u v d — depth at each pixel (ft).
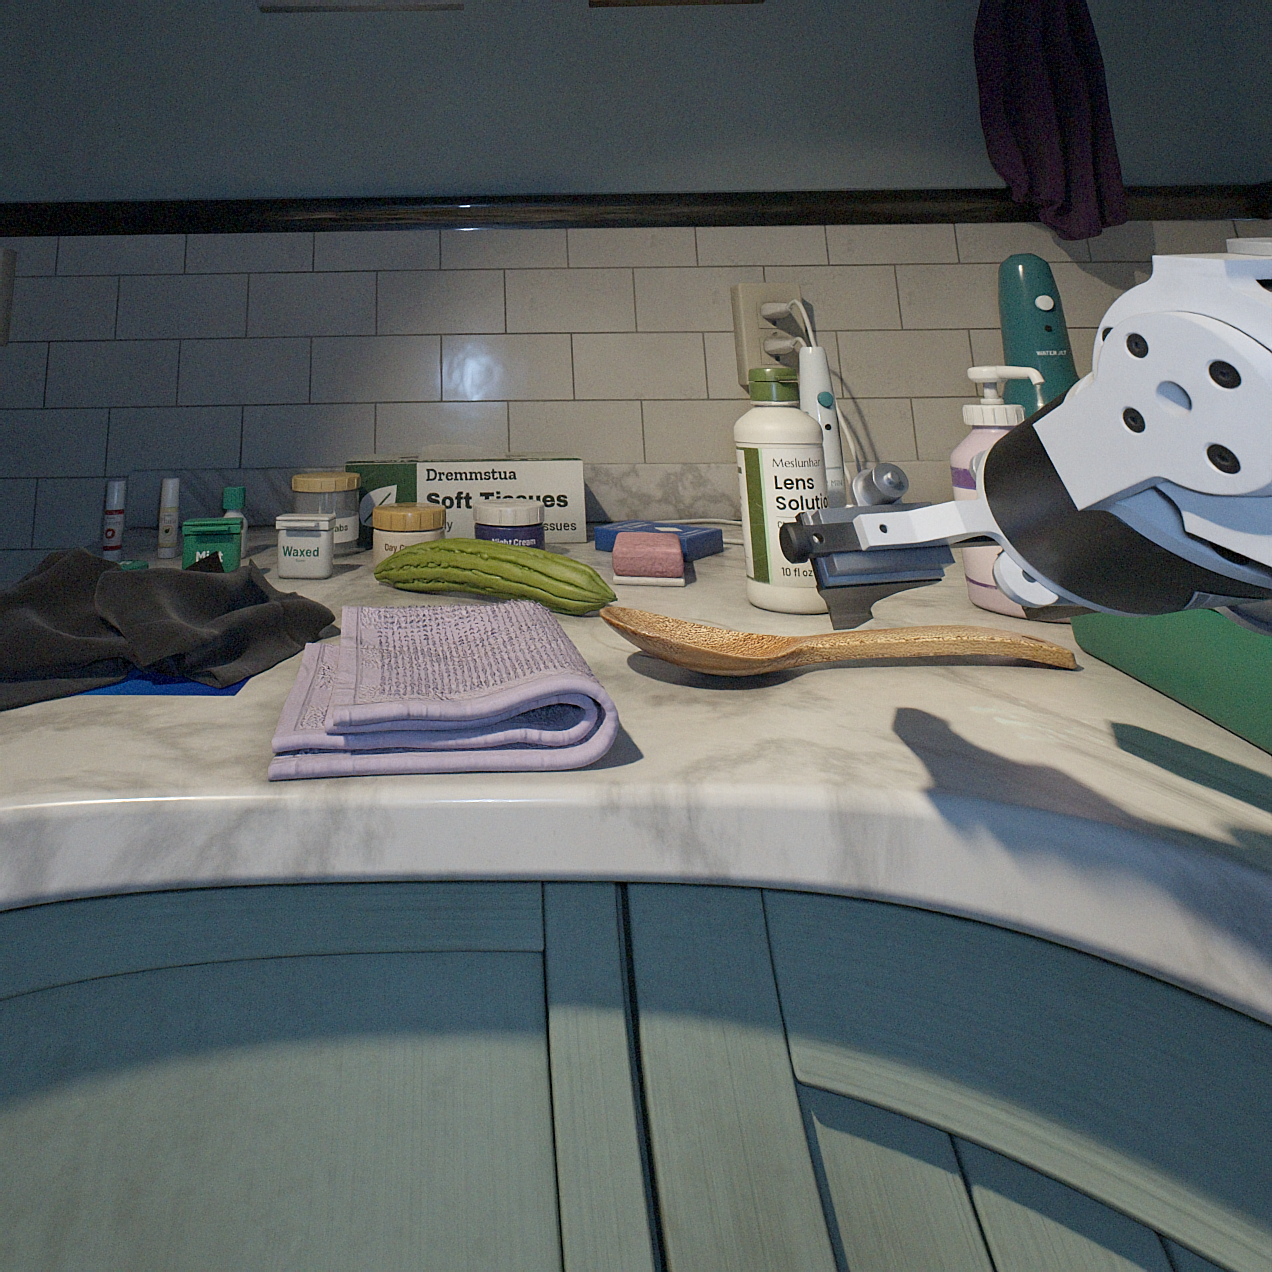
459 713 1.105
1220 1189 1.062
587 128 3.507
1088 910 1.019
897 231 3.358
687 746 1.159
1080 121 3.155
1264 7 3.414
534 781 1.062
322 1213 1.061
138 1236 1.065
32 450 3.234
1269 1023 1.018
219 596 1.665
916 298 3.302
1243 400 0.634
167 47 3.610
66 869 1.033
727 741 1.174
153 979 1.096
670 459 3.190
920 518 0.935
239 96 3.559
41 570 1.704
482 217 3.375
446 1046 1.077
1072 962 1.082
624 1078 1.058
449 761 1.087
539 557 1.894
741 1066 1.060
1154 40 3.547
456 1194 1.060
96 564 1.647
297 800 1.044
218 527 2.175
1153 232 3.342
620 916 1.142
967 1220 1.063
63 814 1.044
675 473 3.117
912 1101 1.059
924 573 0.957
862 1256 1.057
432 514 2.326
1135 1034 1.075
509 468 2.727
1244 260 0.656
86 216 3.379
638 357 3.270
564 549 2.584
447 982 1.087
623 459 3.193
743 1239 1.042
